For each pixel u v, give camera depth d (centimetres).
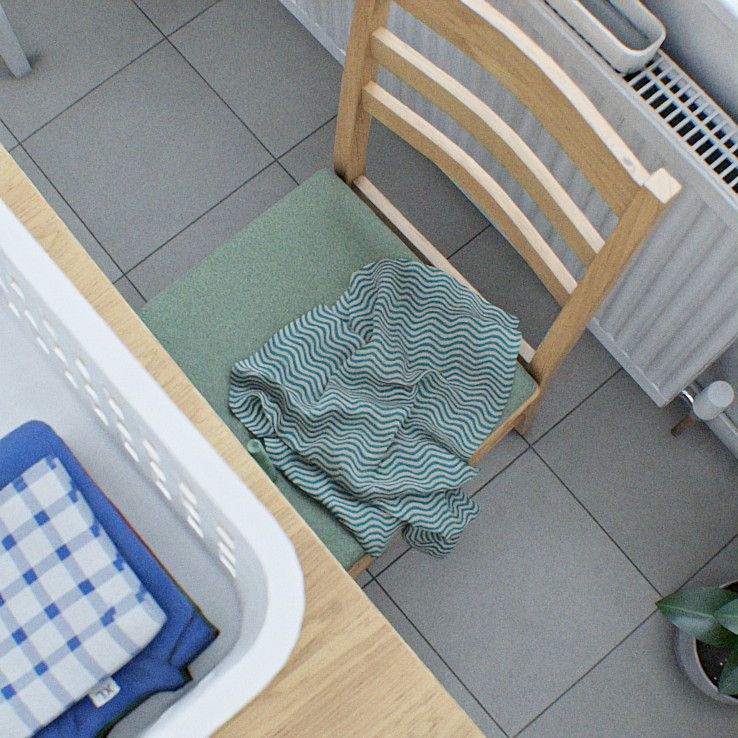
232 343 137.7
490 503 180.4
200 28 202.8
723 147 116.7
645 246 140.4
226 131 197.3
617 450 182.7
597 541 178.9
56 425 106.3
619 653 174.3
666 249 136.2
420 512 132.7
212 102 198.8
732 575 177.4
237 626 101.3
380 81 177.3
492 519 179.8
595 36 117.0
